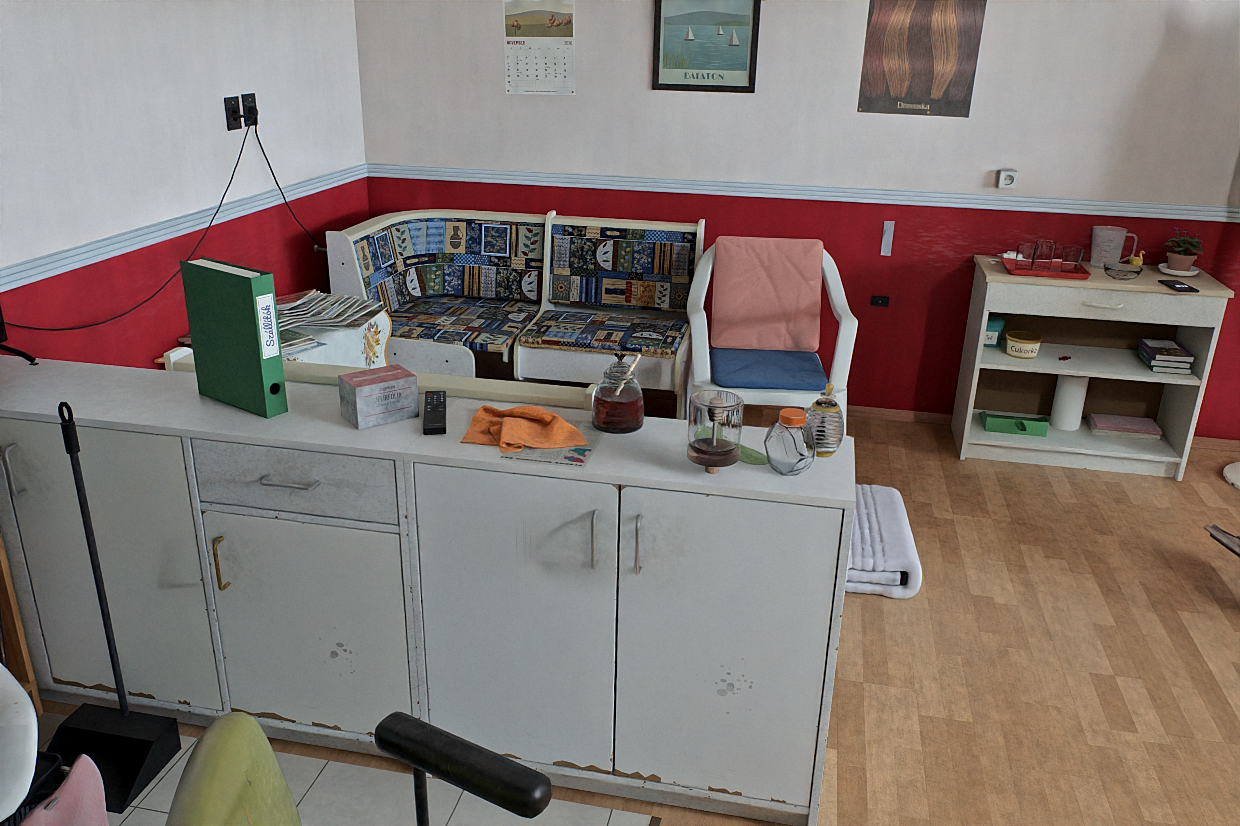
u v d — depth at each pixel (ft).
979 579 10.020
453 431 6.644
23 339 8.415
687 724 6.614
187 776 3.474
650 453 6.369
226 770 3.554
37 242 8.466
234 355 6.791
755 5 12.474
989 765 7.492
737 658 6.349
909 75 12.438
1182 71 11.814
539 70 13.354
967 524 11.126
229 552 6.897
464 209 14.275
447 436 6.562
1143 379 11.983
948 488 11.987
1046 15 11.898
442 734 4.446
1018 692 8.324
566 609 6.486
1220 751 7.689
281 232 12.278
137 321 9.814
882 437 13.435
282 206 12.244
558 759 6.950
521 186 13.981
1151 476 12.427
